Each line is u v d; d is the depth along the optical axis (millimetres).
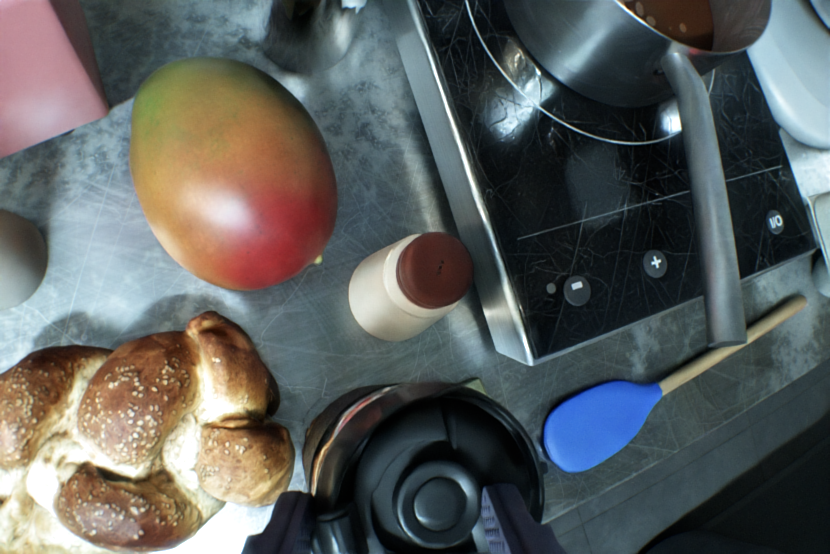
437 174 424
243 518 358
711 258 279
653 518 1450
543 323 363
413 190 417
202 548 347
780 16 497
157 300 359
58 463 283
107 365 295
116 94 366
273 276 319
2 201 336
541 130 380
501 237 362
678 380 447
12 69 224
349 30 367
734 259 278
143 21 376
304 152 311
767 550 1205
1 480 274
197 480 311
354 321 394
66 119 287
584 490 426
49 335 336
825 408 1680
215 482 302
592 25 325
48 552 278
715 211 283
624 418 428
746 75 446
